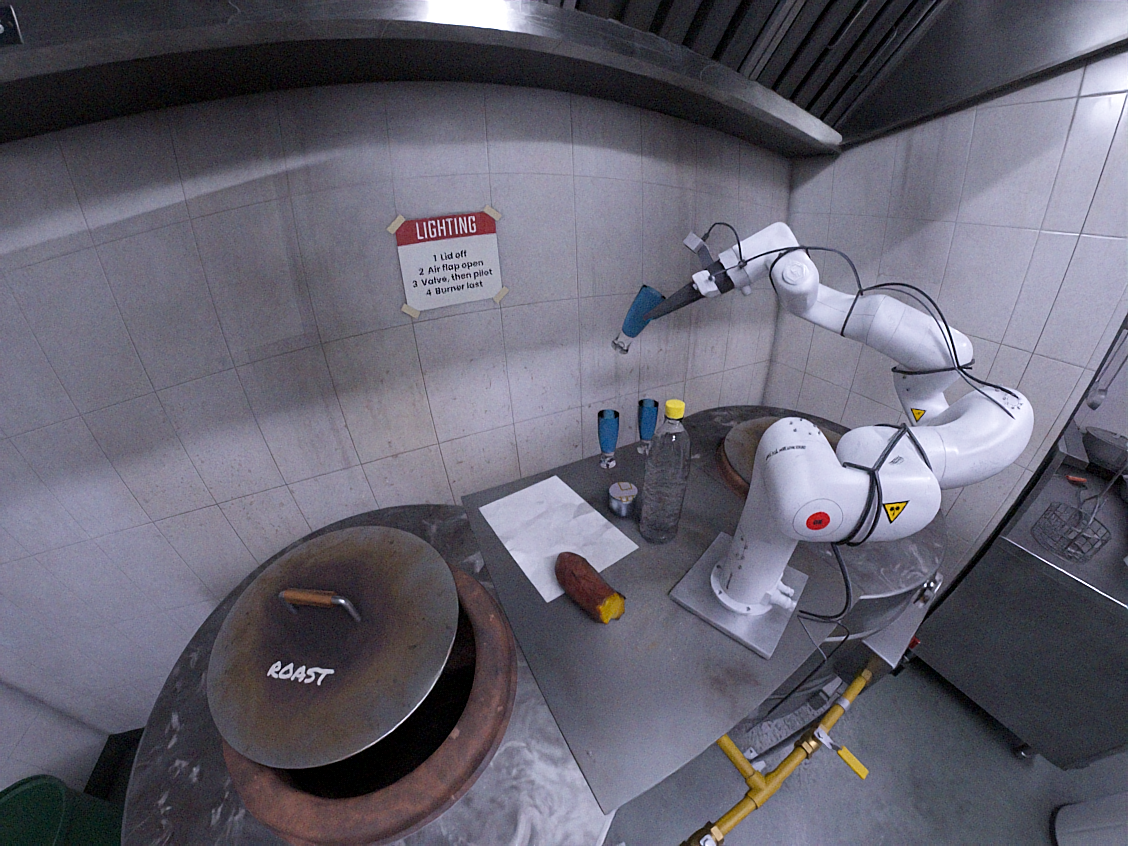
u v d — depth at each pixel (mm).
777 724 893
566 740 347
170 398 484
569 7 365
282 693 330
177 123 316
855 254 866
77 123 232
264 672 350
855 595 474
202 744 273
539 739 352
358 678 370
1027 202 418
